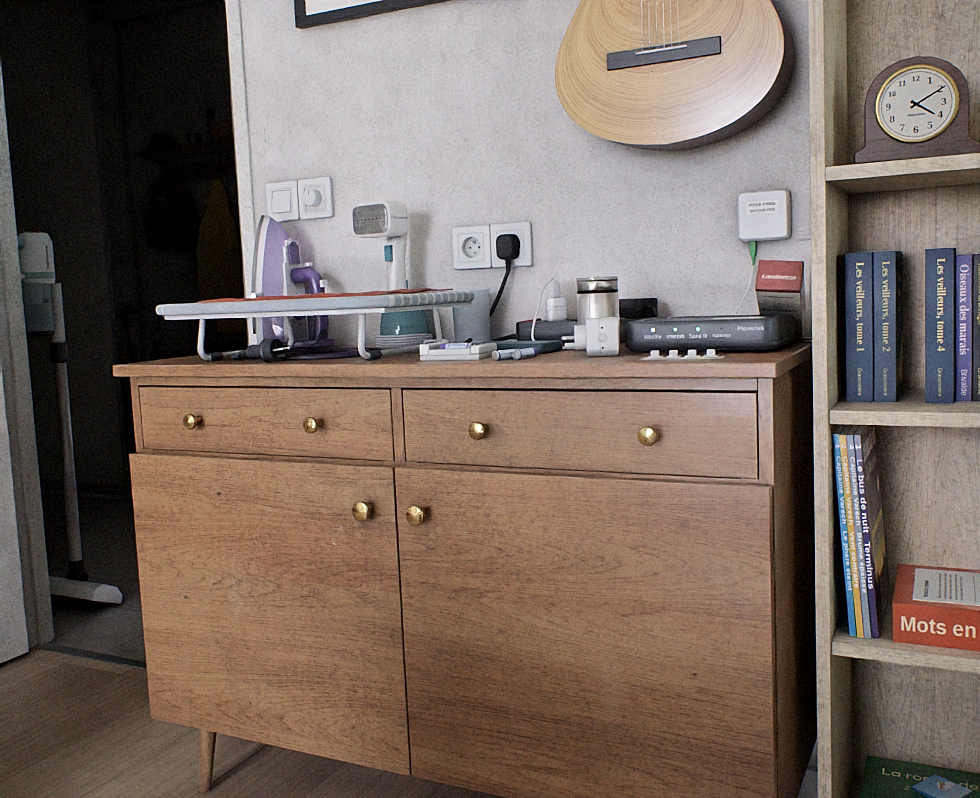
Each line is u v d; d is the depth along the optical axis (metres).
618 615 1.279
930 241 1.422
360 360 1.486
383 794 1.722
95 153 4.303
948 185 1.391
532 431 1.328
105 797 1.756
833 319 1.315
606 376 1.241
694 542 1.221
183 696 1.666
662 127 1.501
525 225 1.733
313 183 1.931
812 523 1.478
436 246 1.830
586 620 1.302
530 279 1.750
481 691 1.390
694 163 1.593
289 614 1.538
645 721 1.278
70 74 4.320
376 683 1.474
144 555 1.672
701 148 1.585
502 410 1.346
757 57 1.425
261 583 1.557
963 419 1.203
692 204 1.602
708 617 1.223
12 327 2.473
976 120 1.378
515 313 1.771
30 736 2.020
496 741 1.387
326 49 1.894
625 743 1.295
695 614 1.231
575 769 1.334
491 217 1.772
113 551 3.492
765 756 1.210
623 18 1.510
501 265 1.763
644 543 1.252
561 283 1.723
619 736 1.298
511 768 1.381
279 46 1.944
